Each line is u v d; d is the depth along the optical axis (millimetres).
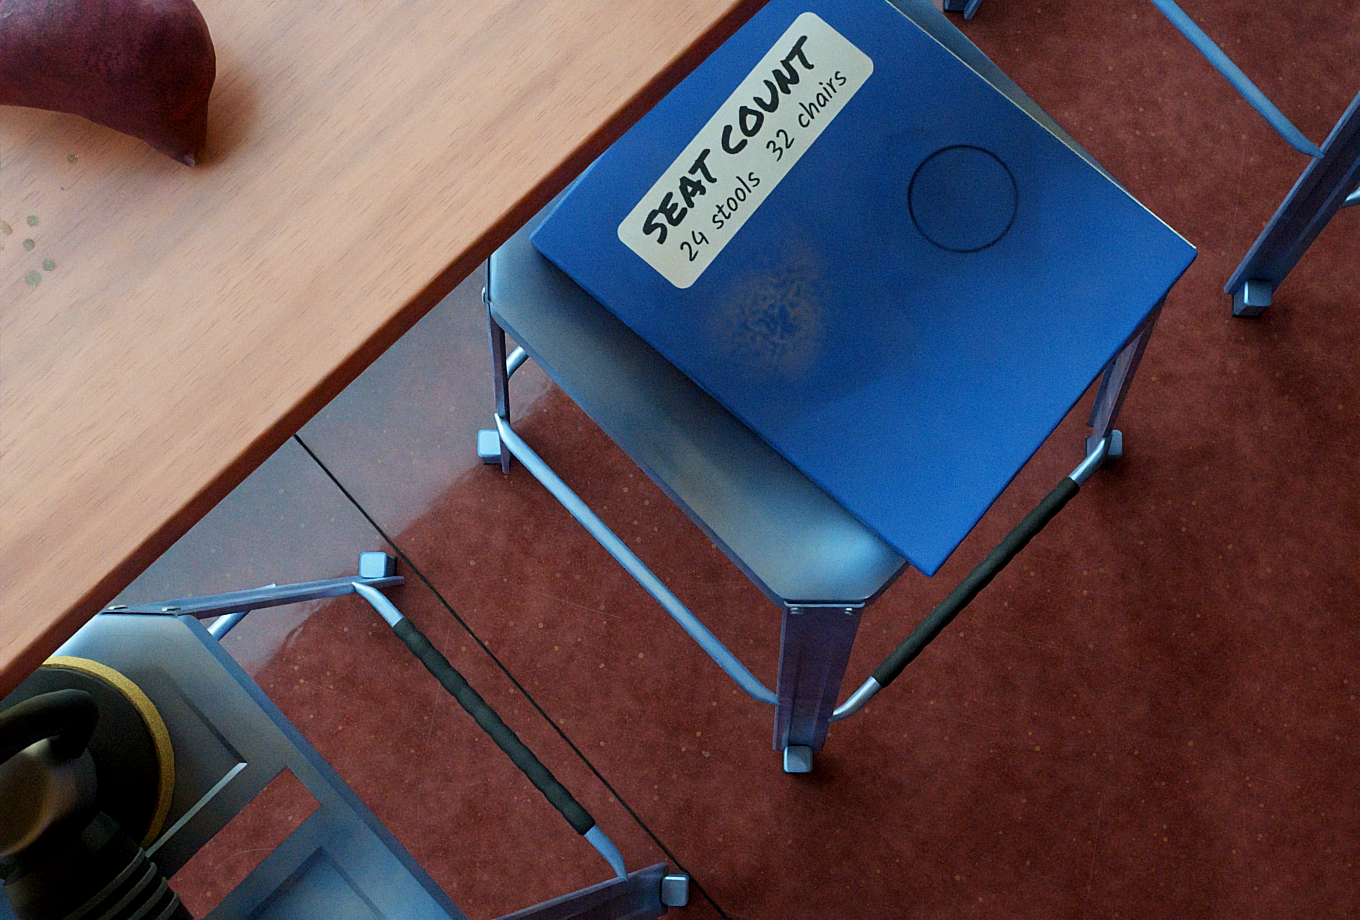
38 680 1125
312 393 870
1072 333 1159
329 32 889
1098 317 1159
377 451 1951
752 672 1911
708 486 1170
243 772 1157
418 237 876
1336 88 1968
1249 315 1934
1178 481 1922
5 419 871
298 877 1151
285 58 889
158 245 879
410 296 873
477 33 887
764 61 1186
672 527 1932
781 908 1882
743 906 1883
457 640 1924
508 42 886
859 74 1183
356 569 1937
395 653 1925
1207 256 1950
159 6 826
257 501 1948
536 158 879
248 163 883
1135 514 1919
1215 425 1928
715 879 1887
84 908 1036
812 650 1330
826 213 1173
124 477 866
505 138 881
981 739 1896
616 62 883
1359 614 1900
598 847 1653
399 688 1920
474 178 879
